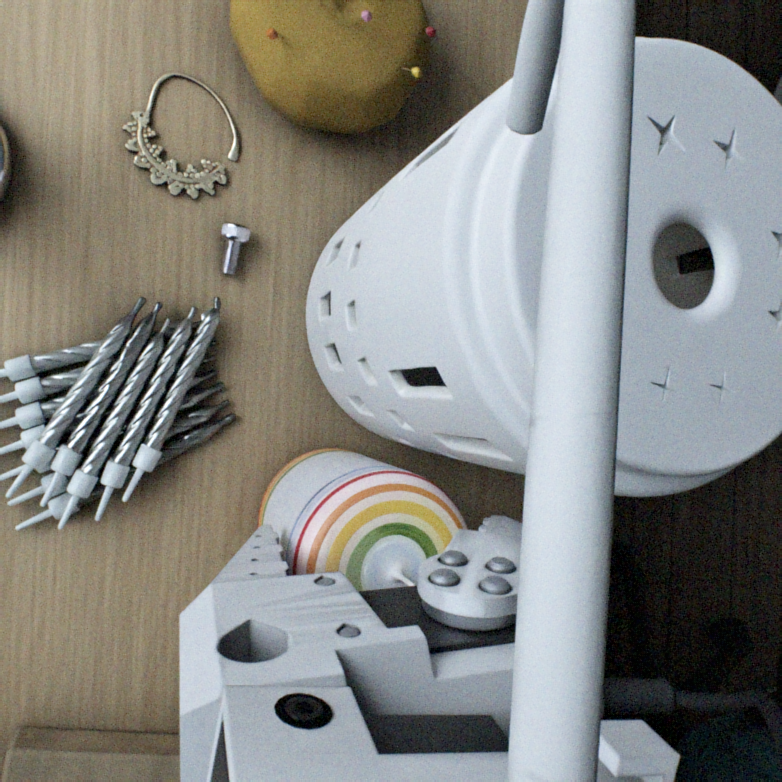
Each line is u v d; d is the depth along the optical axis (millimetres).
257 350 251
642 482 145
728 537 1276
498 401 134
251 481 251
